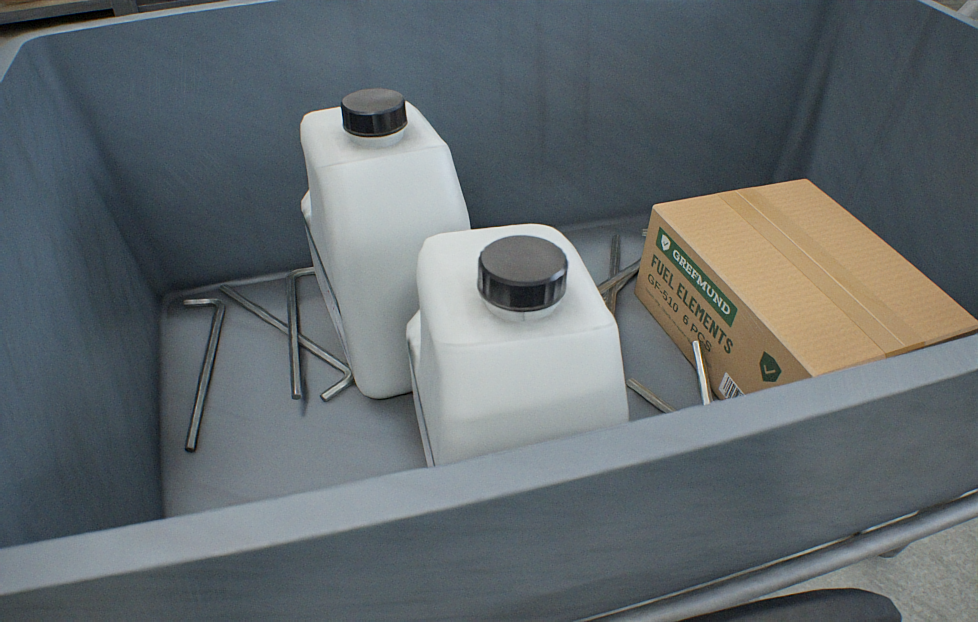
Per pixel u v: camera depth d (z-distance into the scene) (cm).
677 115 78.9
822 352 53.6
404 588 32.8
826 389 26.6
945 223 67.1
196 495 58.0
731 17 72.0
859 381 26.9
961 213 65.0
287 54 62.6
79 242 56.4
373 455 61.5
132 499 51.1
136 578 24.2
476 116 72.5
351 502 22.9
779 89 80.1
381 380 63.1
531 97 72.7
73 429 45.3
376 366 61.5
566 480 23.7
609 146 79.4
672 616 51.8
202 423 63.6
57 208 53.5
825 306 57.5
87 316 53.8
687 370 69.1
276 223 74.5
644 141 80.2
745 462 31.3
